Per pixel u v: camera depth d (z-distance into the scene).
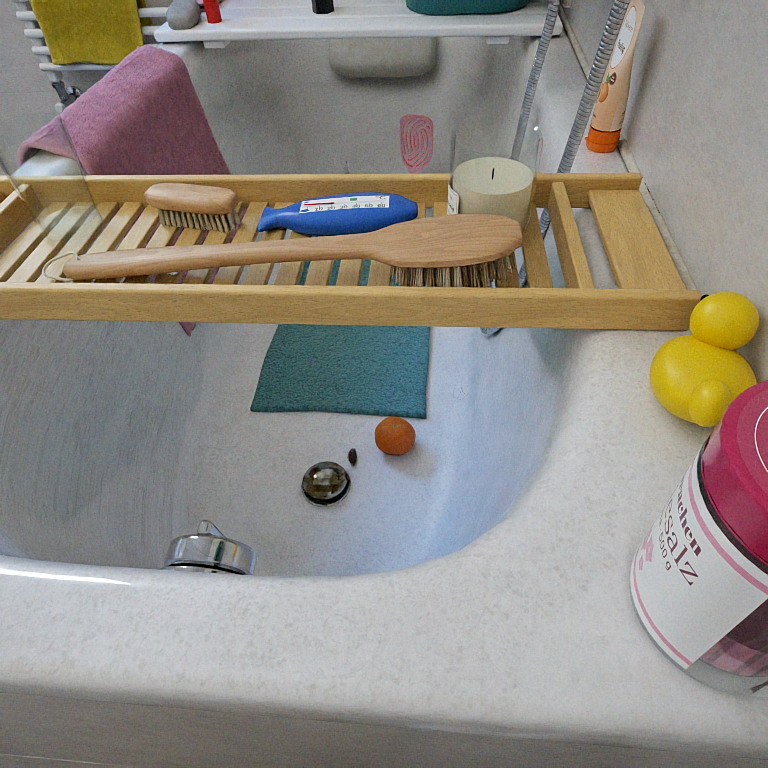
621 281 0.452
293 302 0.446
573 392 0.428
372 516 0.806
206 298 0.449
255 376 1.010
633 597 0.292
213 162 1.054
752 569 0.204
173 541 0.395
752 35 0.394
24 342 0.585
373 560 0.760
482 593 0.304
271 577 0.323
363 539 0.782
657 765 0.323
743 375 0.348
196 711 0.321
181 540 0.389
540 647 0.284
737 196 0.406
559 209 0.515
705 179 0.456
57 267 0.521
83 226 0.570
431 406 0.943
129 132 0.808
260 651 0.289
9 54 1.668
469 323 0.448
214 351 0.990
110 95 0.820
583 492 0.345
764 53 0.378
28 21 1.527
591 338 0.447
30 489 0.530
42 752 0.499
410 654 0.285
